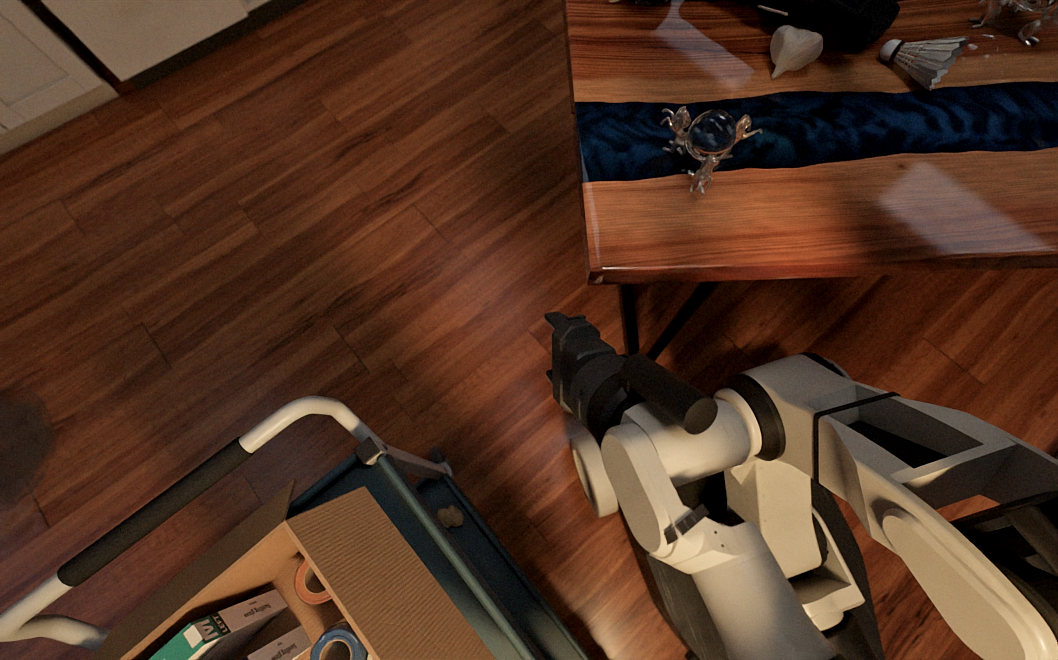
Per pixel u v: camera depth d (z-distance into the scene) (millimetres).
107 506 1233
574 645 958
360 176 1566
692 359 1350
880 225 618
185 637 421
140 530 496
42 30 1398
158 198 1544
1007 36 721
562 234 1487
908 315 1388
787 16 705
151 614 463
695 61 715
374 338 1379
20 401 1326
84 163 1590
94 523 1220
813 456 635
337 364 1354
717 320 1388
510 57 1734
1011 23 730
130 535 493
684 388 388
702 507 364
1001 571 413
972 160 650
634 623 1134
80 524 1220
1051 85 690
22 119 1513
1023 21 730
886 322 1381
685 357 1352
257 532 471
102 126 1641
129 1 1445
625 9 752
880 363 1341
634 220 624
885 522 491
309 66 1727
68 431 1298
